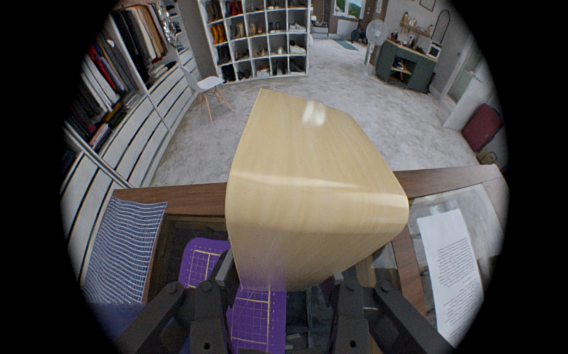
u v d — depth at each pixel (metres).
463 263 0.135
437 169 0.244
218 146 1.606
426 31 1.567
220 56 2.167
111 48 0.624
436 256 0.156
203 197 0.242
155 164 1.499
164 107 1.608
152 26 1.073
